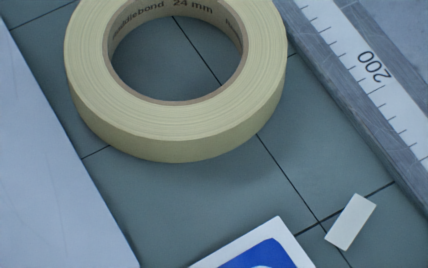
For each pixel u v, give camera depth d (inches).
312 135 26.29
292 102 26.75
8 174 25.10
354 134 26.31
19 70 26.50
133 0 26.51
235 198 25.45
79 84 25.31
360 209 24.85
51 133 25.64
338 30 27.31
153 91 26.87
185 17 27.97
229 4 26.47
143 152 25.20
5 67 26.54
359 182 25.68
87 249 24.19
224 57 27.38
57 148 25.44
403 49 70.77
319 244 24.89
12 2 28.17
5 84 26.30
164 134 24.68
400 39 71.15
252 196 25.48
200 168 25.83
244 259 23.72
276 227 24.09
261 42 25.93
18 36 27.64
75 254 24.13
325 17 27.50
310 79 27.08
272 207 25.34
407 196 25.57
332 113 26.60
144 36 27.67
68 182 25.01
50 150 25.42
